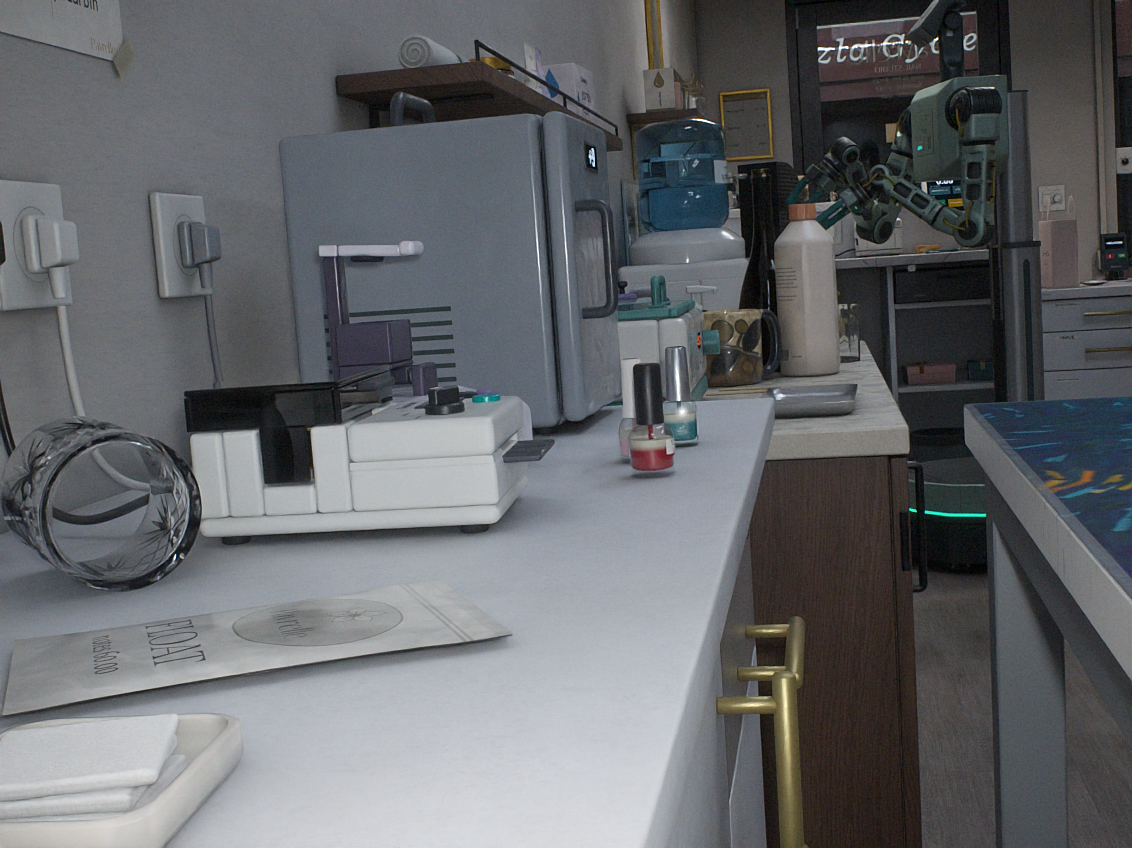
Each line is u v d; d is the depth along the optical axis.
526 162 1.135
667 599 0.573
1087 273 6.385
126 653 0.515
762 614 1.432
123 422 1.033
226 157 1.237
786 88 6.518
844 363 2.148
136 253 1.065
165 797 0.349
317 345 1.194
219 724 0.412
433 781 0.385
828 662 1.426
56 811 0.354
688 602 0.566
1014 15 6.297
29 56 0.928
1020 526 0.680
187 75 1.166
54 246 0.893
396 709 0.452
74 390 0.918
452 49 2.044
